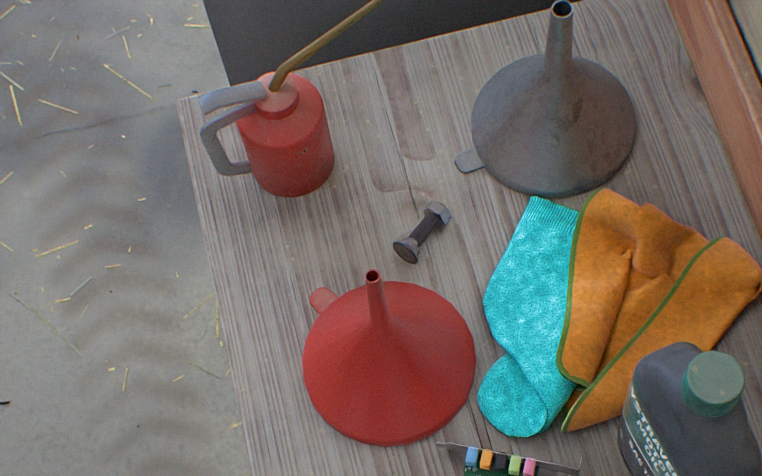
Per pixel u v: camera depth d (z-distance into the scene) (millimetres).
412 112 1192
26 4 2398
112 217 2216
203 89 2299
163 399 2085
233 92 1059
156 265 2176
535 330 1081
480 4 1355
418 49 1217
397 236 1146
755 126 1059
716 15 1099
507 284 1110
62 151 2273
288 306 1128
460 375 1069
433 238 1142
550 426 1070
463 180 1161
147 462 2047
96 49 2348
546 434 1068
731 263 1082
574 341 1059
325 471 1070
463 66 1206
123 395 2093
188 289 2155
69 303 2162
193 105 1213
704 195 1138
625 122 1145
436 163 1170
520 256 1119
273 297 1133
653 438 928
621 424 1014
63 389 2105
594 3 1221
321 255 1144
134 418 2076
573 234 1124
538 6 1381
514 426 1062
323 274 1137
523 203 1148
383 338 1016
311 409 1091
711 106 1159
